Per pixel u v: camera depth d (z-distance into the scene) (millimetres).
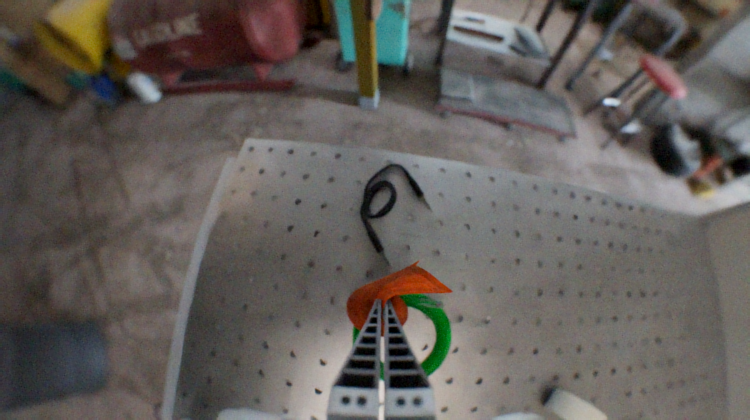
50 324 631
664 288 332
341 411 72
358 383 94
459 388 302
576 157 1281
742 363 205
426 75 1521
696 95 1015
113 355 831
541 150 1295
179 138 1383
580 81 1585
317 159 453
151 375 818
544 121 1261
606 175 1233
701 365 253
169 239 1109
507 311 345
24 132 1723
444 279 369
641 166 1266
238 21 914
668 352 280
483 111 1285
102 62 1130
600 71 1567
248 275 372
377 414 72
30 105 2034
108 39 1064
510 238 391
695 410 218
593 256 371
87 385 667
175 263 1058
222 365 311
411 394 80
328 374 315
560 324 330
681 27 729
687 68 915
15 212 1188
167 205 1189
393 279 211
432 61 1585
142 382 797
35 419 564
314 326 343
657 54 950
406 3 1003
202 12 870
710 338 271
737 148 1038
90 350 744
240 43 1035
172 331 921
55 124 1667
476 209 412
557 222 399
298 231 401
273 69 1594
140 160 1332
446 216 408
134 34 933
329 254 386
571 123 1265
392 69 1545
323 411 291
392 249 389
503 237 392
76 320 879
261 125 1381
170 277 1028
